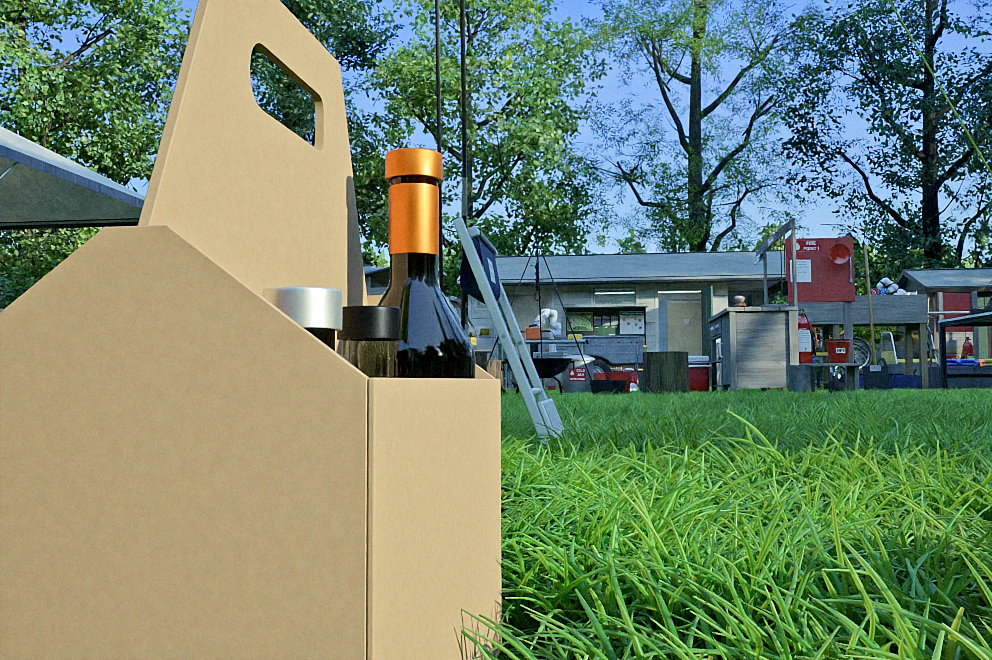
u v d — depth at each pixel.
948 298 14.807
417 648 0.349
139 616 0.308
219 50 0.378
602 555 0.692
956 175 26.210
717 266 19.031
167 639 0.306
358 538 0.297
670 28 23.731
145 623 0.308
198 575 0.306
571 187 28.413
